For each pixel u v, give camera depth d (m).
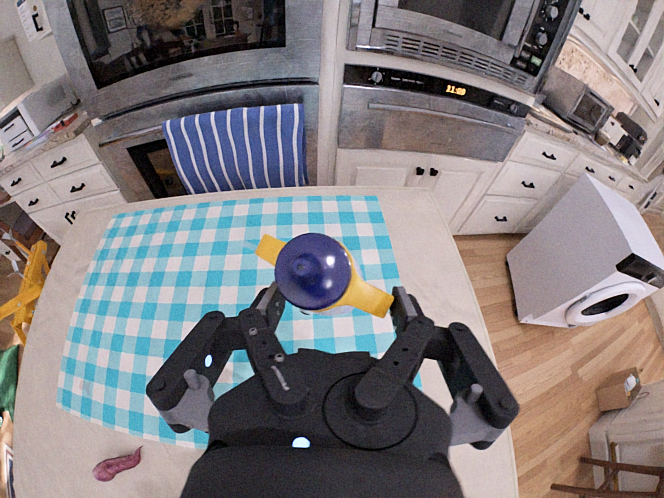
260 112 0.520
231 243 0.479
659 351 0.914
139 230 0.479
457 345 0.093
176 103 0.495
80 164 0.583
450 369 0.102
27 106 0.362
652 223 2.421
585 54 0.708
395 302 0.143
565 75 0.713
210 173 0.646
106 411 0.250
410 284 0.457
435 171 0.844
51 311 0.321
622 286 0.555
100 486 0.161
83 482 0.150
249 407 0.063
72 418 0.216
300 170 0.698
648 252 0.477
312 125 0.643
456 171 0.895
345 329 0.398
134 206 0.524
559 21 0.307
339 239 0.505
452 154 0.785
